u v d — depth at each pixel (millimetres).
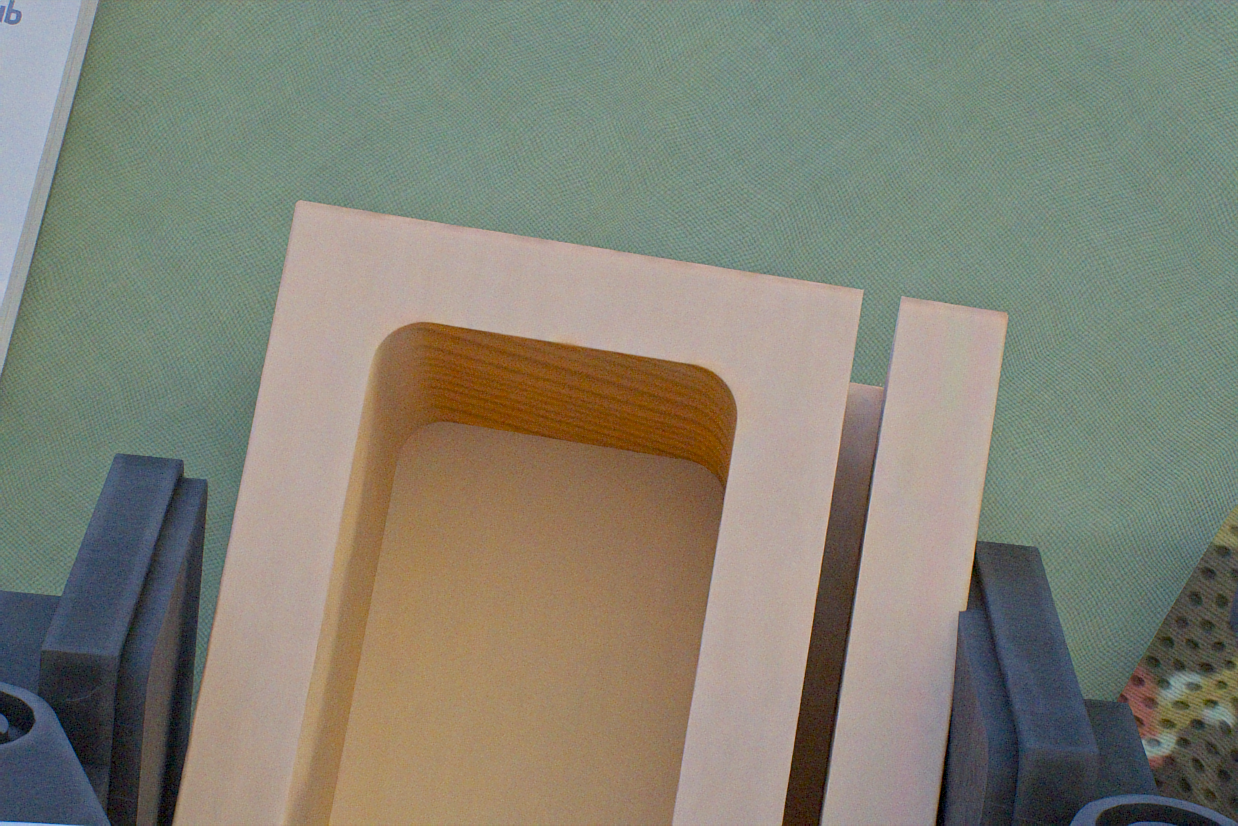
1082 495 309
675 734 291
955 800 254
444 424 297
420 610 293
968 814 247
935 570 263
